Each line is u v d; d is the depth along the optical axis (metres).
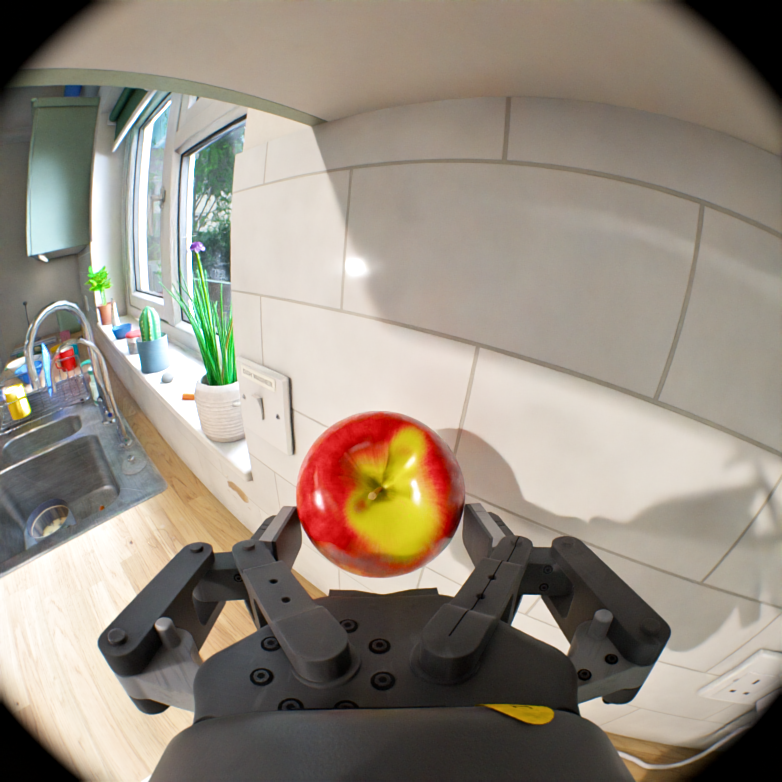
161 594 0.063
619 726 0.177
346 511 0.114
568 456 0.158
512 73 0.088
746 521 0.097
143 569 0.364
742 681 0.082
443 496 0.121
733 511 0.102
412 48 0.081
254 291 0.268
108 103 0.597
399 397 0.213
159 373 0.627
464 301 0.166
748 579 0.095
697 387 0.107
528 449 0.171
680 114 0.065
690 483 0.118
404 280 0.182
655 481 0.130
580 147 0.103
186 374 0.635
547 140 0.111
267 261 0.246
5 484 0.410
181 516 0.483
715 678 0.106
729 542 0.104
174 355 0.735
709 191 0.075
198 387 0.400
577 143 0.103
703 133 0.064
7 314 1.099
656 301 0.110
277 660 0.050
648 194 0.094
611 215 0.109
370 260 0.191
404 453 0.129
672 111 0.066
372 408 0.230
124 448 0.610
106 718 0.147
